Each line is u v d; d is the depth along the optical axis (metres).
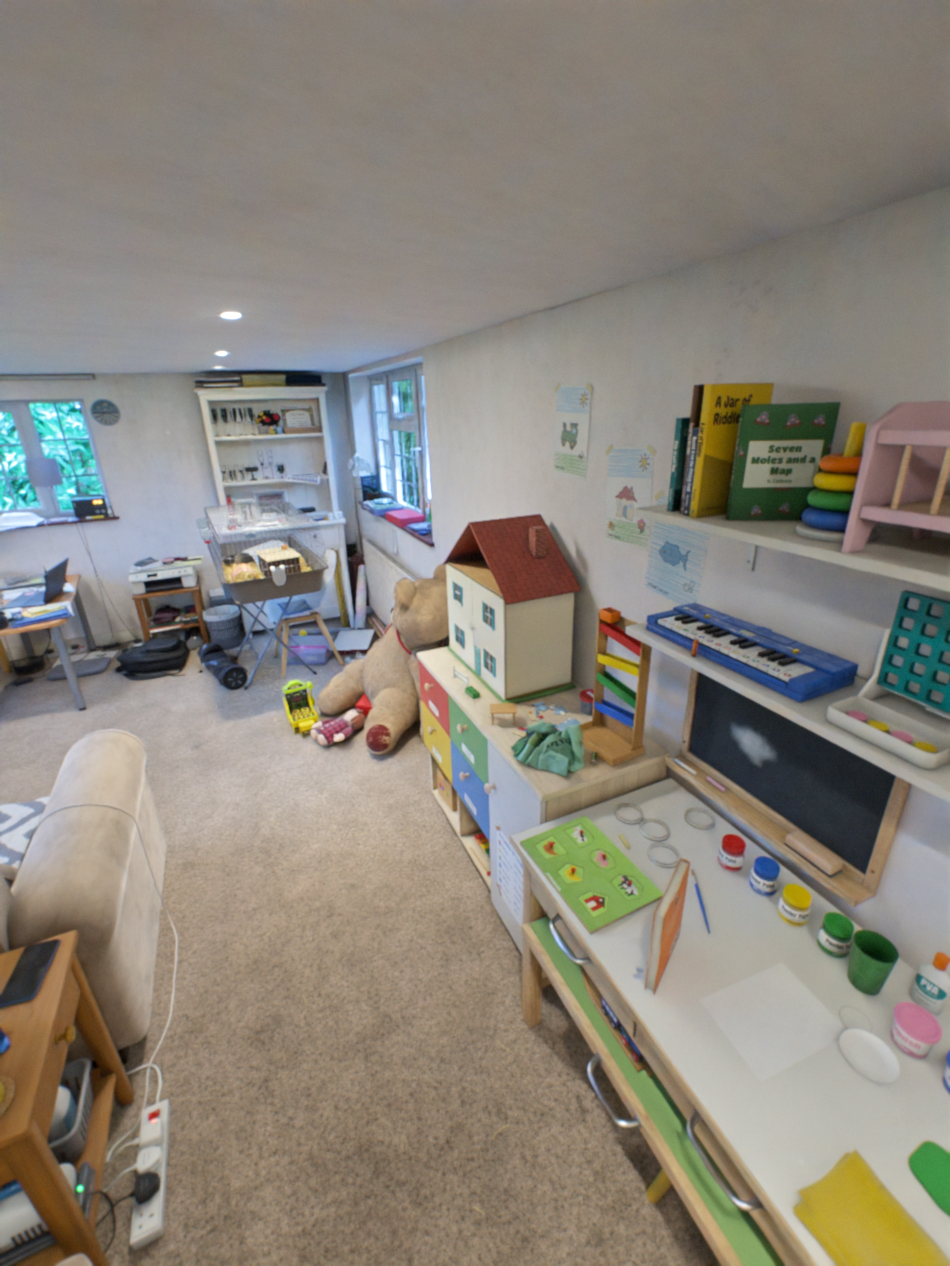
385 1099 1.540
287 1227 1.304
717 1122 0.880
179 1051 1.671
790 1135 0.862
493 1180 1.373
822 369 1.082
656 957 1.040
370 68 0.516
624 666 1.604
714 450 1.120
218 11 0.437
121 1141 1.468
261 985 1.856
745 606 1.348
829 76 0.552
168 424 4.342
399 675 3.188
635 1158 1.405
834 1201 0.777
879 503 0.861
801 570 1.198
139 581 4.217
